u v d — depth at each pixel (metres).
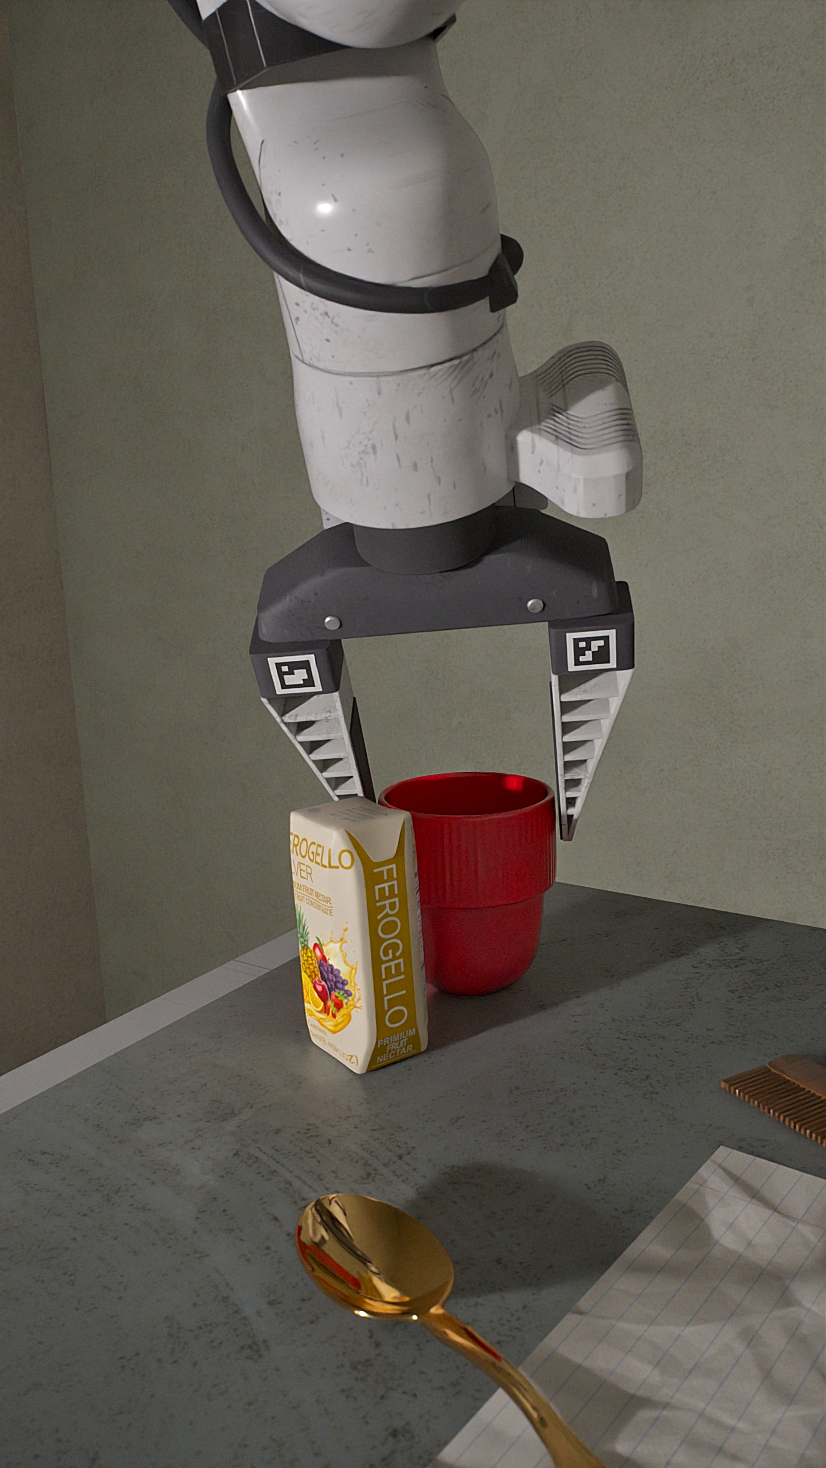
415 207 0.320
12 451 2.195
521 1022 0.503
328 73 0.337
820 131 1.372
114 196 2.038
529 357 1.641
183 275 1.981
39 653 2.284
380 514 0.380
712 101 1.435
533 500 0.461
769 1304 0.326
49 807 2.334
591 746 0.485
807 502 1.460
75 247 2.117
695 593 1.567
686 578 1.570
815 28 1.354
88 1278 0.349
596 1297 0.332
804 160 1.388
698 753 1.607
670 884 1.670
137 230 2.022
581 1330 0.319
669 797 1.645
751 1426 0.285
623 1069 0.459
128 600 2.214
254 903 2.172
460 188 0.325
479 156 0.332
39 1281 0.349
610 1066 0.462
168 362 2.039
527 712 1.753
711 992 0.524
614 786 1.692
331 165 0.322
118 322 2.091
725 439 1.504
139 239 2.024
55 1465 0.282
